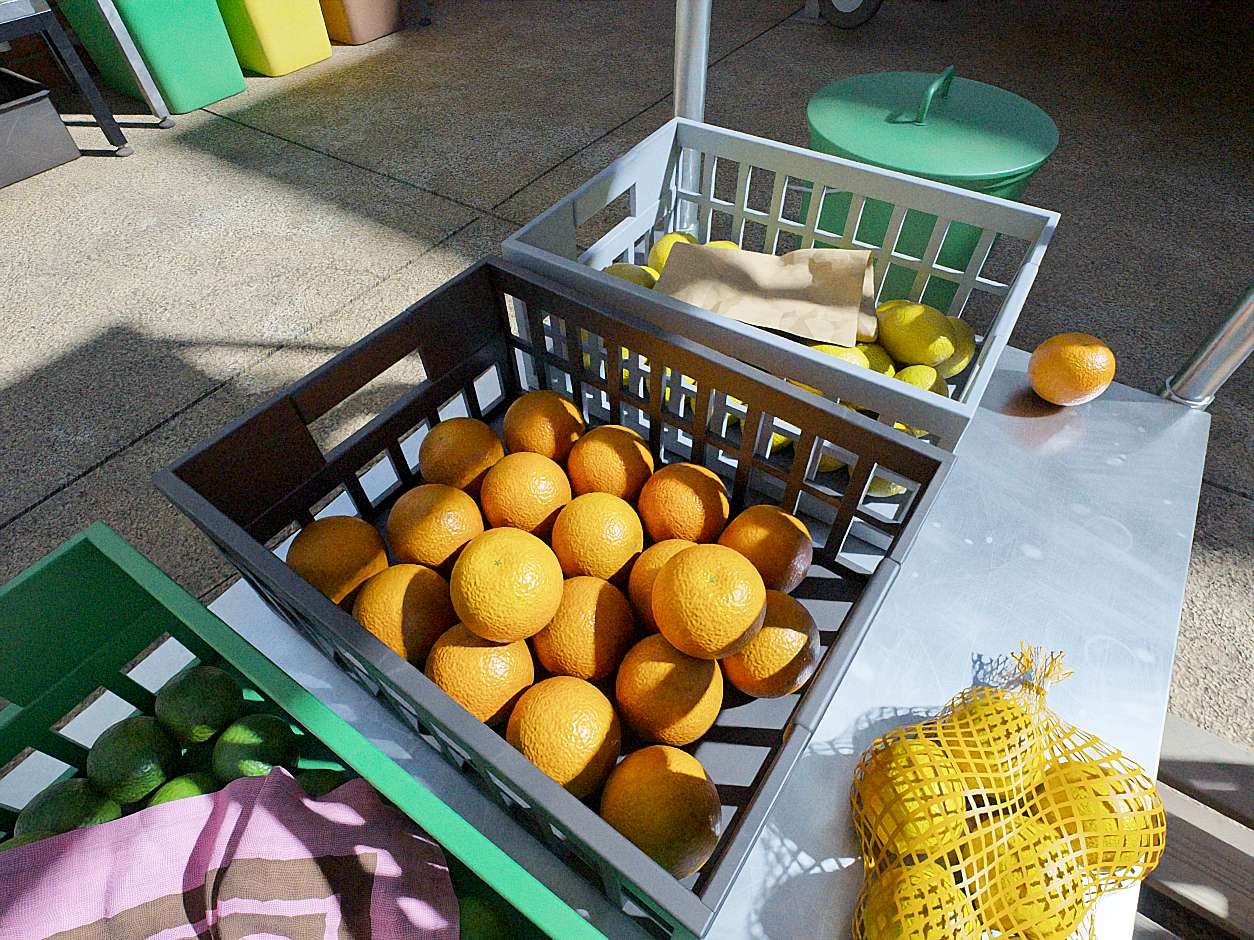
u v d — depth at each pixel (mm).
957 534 578
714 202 773
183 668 485
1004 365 719
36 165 1546
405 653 452
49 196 1491
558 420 566
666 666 415
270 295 1239
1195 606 806
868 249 708
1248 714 722
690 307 512
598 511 491
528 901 264
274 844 346
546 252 564
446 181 1515
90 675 415
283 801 365
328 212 1432
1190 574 835
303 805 373
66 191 1505
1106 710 479
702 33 721
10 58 1789
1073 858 360
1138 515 589
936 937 336
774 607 441
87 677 414
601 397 646
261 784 384
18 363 1122
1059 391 645
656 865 272
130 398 1063
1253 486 924
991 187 813
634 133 1665
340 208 1442
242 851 346
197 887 370
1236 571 837
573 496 594
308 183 1516
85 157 1613
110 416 1038
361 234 1373
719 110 1748
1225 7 2237
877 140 826
